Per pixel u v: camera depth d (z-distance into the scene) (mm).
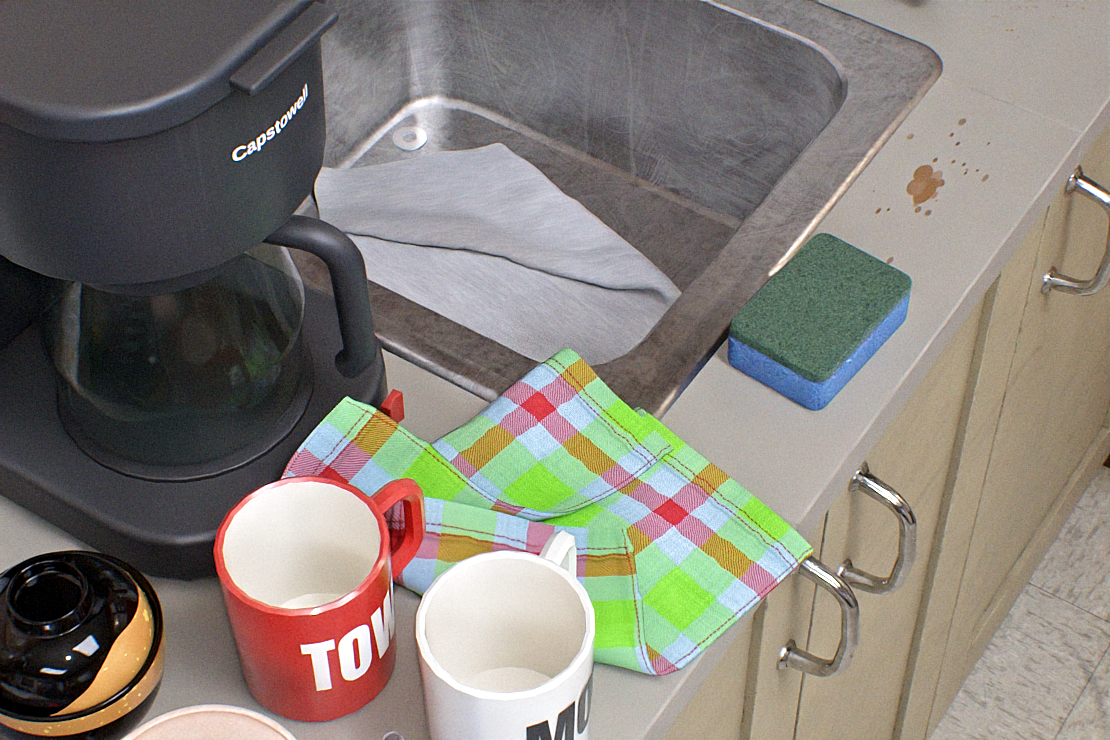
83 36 895
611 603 1085
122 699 994
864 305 1200
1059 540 2263
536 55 1540
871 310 1197
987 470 1683
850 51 1385
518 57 1552
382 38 1551
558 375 1187
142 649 1002
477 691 960
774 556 1125
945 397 1477
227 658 1087
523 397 1175
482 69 1581
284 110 946
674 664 1079
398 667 1083
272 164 959
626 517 1130
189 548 1088
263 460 1117
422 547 1100
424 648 975
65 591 995
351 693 1049
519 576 1019
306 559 1083
